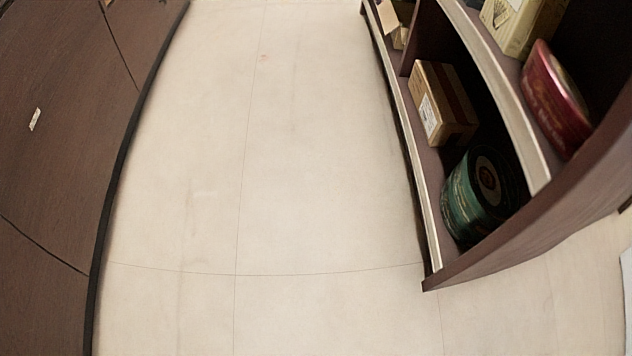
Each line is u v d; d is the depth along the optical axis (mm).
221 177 763
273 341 566
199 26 1161
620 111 93
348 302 614
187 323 568
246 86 942
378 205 736
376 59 1040
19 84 232
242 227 695
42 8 256
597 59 241
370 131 857
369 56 1047
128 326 538
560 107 221
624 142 104
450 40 686
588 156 151
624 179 202
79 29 423
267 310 600
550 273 614
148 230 673
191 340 549
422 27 661
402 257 667
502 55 344
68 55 398
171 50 1074
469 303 601
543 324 535
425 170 652
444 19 630
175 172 767
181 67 1007
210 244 669
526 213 269
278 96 919
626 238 618
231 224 698
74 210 460
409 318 593
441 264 530
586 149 154
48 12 282
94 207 552
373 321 592
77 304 423
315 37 1096
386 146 832
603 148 125
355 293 625
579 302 537
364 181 771
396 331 579
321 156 806
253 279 633
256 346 558
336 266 656
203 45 1076
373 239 690
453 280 530
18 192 250
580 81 241
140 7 727
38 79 297
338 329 584
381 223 711
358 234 696
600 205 304
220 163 786
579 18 269
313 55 1033
